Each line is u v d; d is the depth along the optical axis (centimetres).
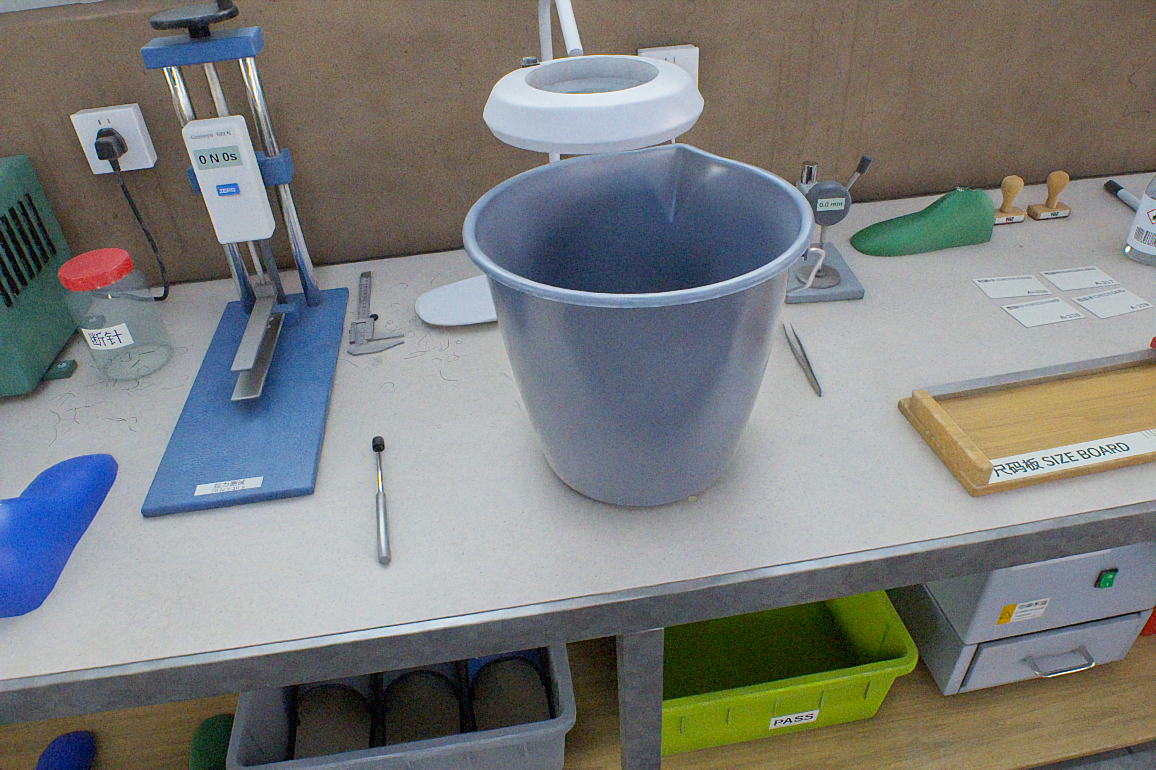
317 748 119.9
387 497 81.2
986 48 121.6
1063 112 129.9
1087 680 123.1
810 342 99.7
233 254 106.0
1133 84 128.6
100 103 107.6
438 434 89.1
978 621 109.5
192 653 66.8
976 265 113.3
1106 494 75.3
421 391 96.0
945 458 79.7
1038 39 121.9
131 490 84.3
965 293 107.2
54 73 104.4
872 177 132.0
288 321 107.6
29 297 100.1
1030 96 127.4
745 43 116.0
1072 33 122.0
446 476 83.3
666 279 87.1
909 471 79.7
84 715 128.5
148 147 110.1
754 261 78.4
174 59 89.2
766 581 70.4
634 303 57.1
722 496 78.5
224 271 124.8
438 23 108.4
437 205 123.8
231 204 95.6
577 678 129.8
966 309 103.9
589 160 81.0
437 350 103.2
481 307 108.2
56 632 69.2
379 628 68.0
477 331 106.4
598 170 81.6
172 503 80.5
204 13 87.1
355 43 108.3
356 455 86.9
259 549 76.3
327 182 119.0
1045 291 106.2
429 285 117.8
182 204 117.6
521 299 62.9
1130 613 117.6
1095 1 119.5
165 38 91.7
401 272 121.8
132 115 106.0
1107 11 120.7
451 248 127.6
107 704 67.4
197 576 73.8
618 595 69.5
